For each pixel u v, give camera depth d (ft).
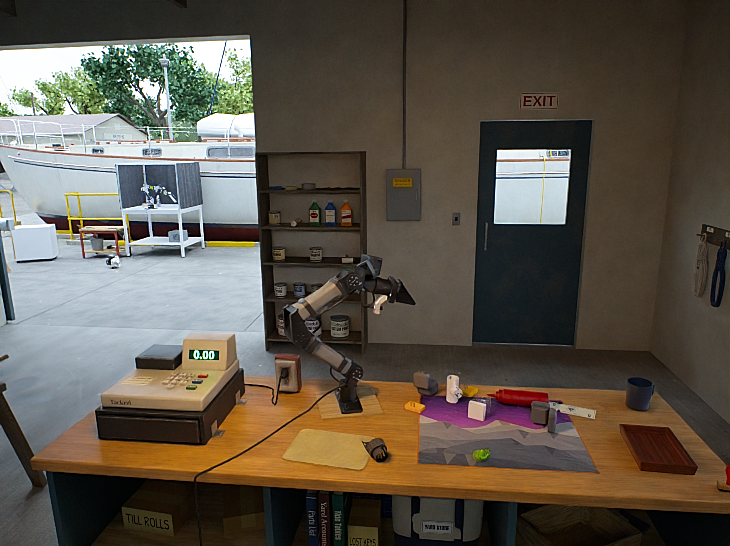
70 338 17.292
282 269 16.453
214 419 5.568
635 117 14.304
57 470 5.116
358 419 5.846
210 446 5.333
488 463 4.991
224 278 25.320
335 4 14.526
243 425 5.739
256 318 19.235
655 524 6.065
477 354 15.617
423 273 15.969
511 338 16.318
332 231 15.996
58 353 15.996
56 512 5.360
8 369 14.824
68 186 36.576
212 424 5.505
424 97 14.816
